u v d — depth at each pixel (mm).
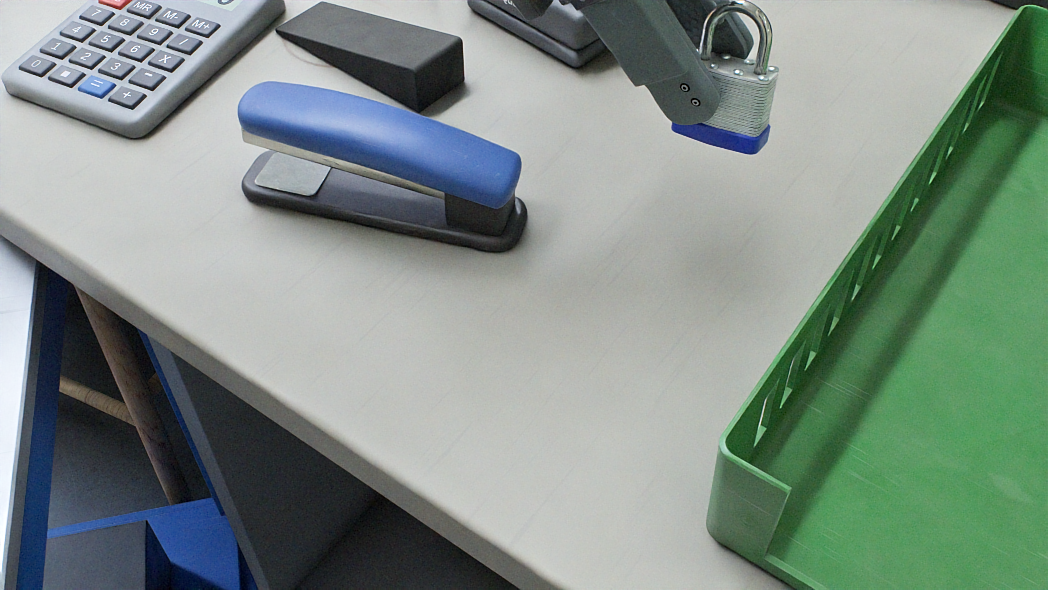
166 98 566
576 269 502
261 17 620
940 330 474
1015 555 400
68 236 512
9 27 628
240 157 552
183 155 553
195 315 480
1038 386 454
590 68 608
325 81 597
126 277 495
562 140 565
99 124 563
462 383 456
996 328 475
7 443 502
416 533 868
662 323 480
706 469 428
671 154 558
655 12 421
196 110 578
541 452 433
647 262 505
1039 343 470
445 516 419
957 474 424
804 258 509
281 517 760
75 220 520
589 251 510
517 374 459
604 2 422
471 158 484
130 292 489
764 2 656
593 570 398
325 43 597
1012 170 547
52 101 568
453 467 427
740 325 480
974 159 553
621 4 418
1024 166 550
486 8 629
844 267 417
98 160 549
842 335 471
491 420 443
